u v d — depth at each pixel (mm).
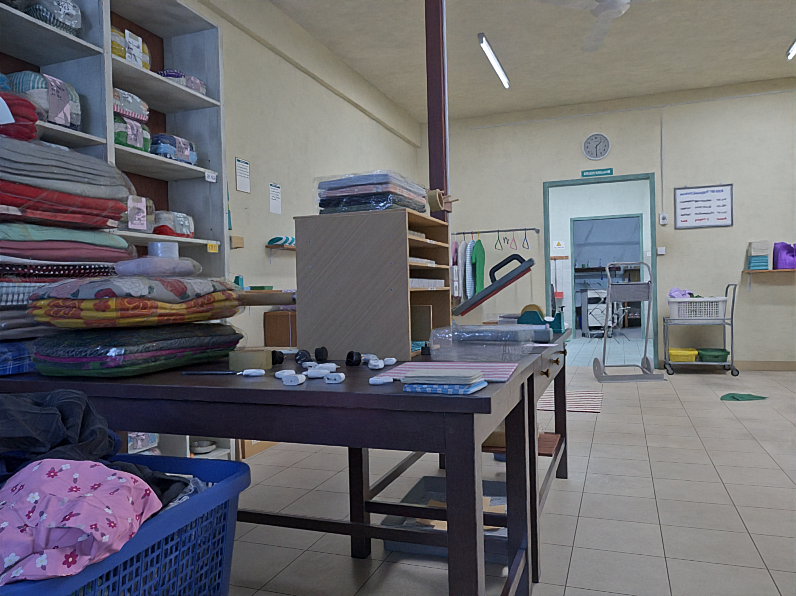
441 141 3058
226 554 1185
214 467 1277
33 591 744
